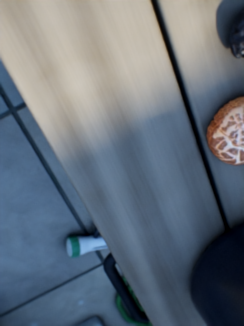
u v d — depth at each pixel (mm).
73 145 281
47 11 236
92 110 272
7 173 1239
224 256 340
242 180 337
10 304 1483
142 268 353
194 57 275
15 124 1175
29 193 1291
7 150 1205
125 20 251
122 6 247
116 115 279
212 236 358
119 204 314
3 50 240
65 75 257
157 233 339
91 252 1472
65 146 279
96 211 312
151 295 372
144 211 324
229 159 298
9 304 1481
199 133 307
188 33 266
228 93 295
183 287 378
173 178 317
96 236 1400
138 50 262
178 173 316
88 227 1416
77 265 1482
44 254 1419
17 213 1314
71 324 1615
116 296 1610
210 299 340
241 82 294
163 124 292
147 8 251
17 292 1465
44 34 242
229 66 285
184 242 352
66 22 242
